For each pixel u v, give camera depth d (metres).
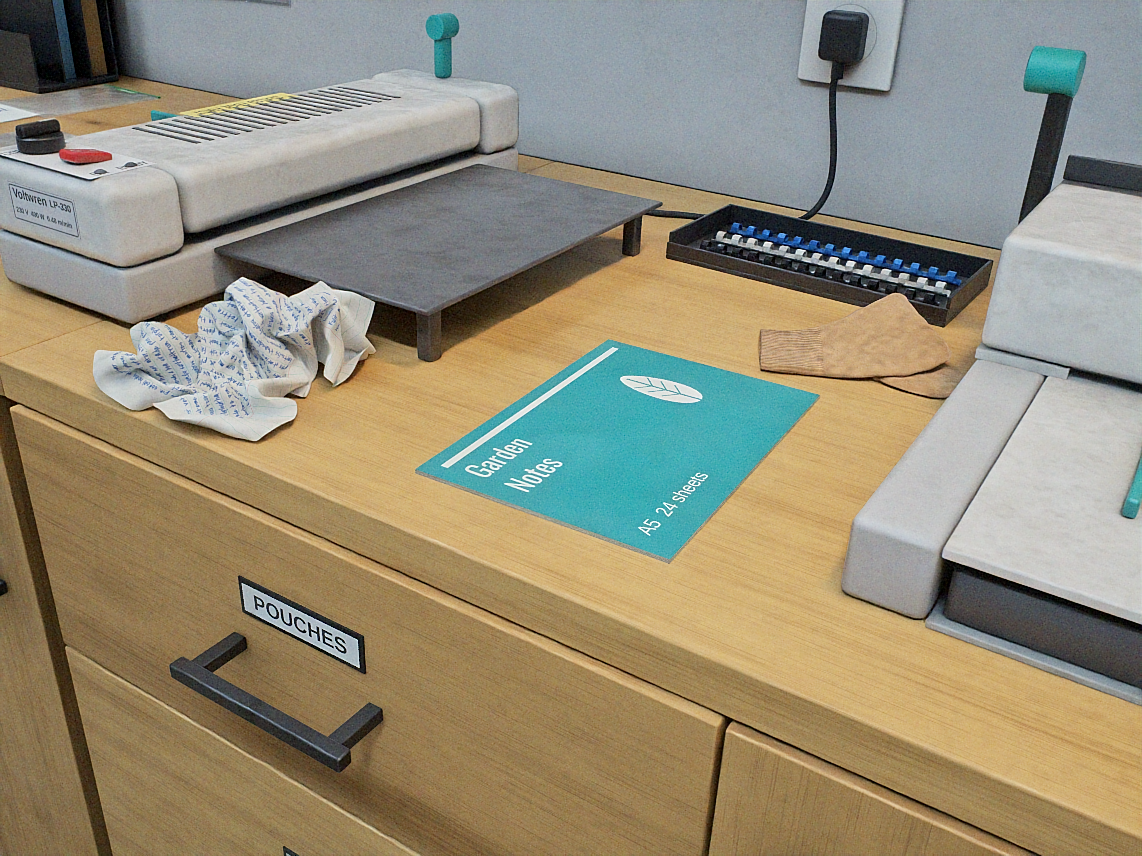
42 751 0.864
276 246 0.747
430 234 0.783
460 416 0.627
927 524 0.464
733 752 0.454
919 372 0.690
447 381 0.668
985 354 0.620
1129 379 0.584
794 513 0.547
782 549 0.518
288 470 0.566
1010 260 0.593
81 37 1.383
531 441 0.598
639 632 0.464
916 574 0.461
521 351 0.712
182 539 0.627
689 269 0.865
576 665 0.486
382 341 0.718
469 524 0.527
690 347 0.728
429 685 0.552
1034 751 0.406
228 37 1.342
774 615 0.473
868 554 0.470
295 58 1.296
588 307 0.785
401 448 0.591
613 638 0.473
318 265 0.717
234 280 0.768
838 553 0.517
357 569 0.547
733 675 0.444
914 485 0.493
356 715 0.576
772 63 0.986
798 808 0.446
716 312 0.785
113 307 0.708
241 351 0.618
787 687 0.432
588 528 0.524
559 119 1.130
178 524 0.623
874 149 0.965
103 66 1.424
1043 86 0.674
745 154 1.033
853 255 0.898
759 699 0.441
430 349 0.685
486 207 0.847
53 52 1.361
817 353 0.709
